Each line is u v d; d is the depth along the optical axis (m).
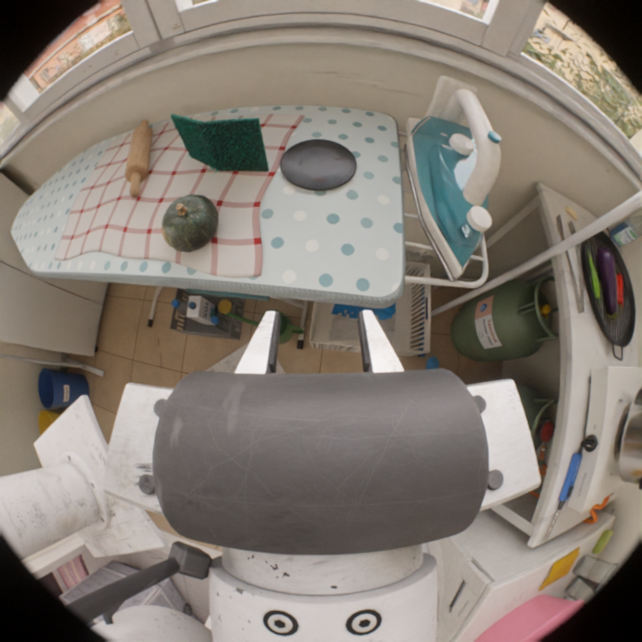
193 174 0.313
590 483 0.231
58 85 0.167
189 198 0.248
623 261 0.371
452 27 0.174
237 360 1.114
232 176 0.310
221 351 1.133
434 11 0.154
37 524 0.074
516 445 0.057
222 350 1.134
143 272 0.282
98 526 0.172
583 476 0.259
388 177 0.311
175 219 0.242
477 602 0.211
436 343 1.150
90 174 0.329
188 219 0.242
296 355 1.135
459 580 0.300
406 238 0.901
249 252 0.283
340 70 0.315
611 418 0.254
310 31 0.225
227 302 1.091
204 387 0.052
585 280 0.370
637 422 0.185
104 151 0.342
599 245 0.398
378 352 0.109
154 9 0.120
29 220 0.316
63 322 0.814
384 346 0.111
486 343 0.847
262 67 0.310
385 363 0.104
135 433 0.059
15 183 0.398
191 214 0.245
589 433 0.287
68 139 0.352
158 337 1.141
